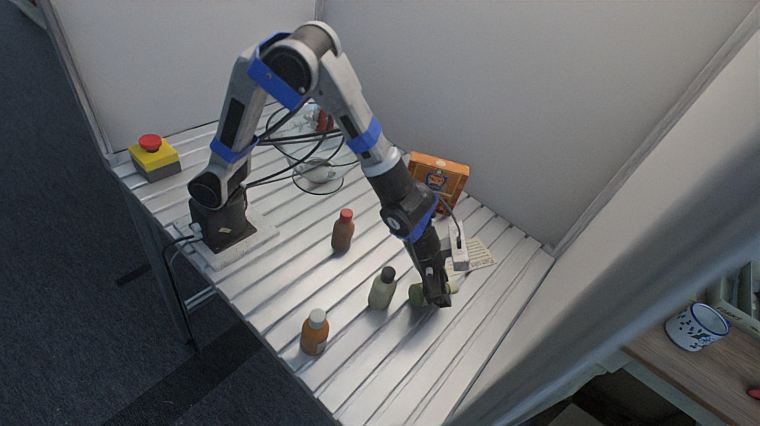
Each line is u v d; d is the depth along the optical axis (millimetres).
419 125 963
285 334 608
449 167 803
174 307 1206
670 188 299
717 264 140
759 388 822
